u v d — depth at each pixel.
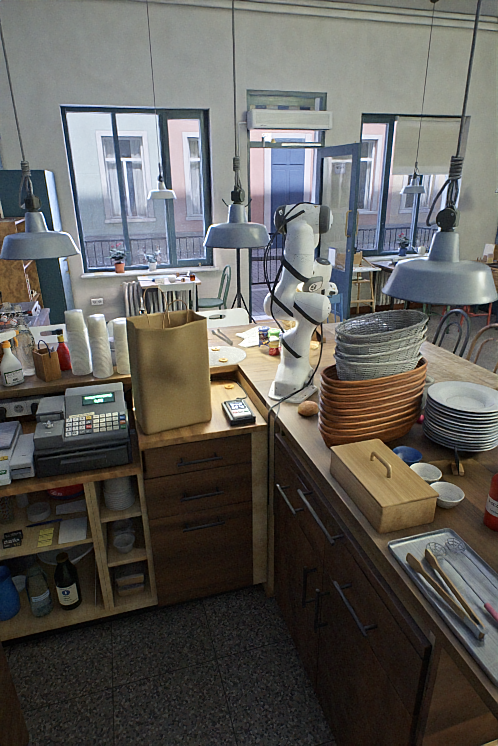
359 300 6.150
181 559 1.914
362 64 5.544
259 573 2.066
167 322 1.791
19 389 1.917
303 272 1.688
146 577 2.076
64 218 5.255
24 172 1.823
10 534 1.781
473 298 1.208
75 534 1.800
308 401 1.670
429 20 5.523
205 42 5.023
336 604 1.346
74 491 2.014
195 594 2.004
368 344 1.295
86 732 1.619
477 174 6.477
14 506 1.981
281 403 1.761
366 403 1.360
